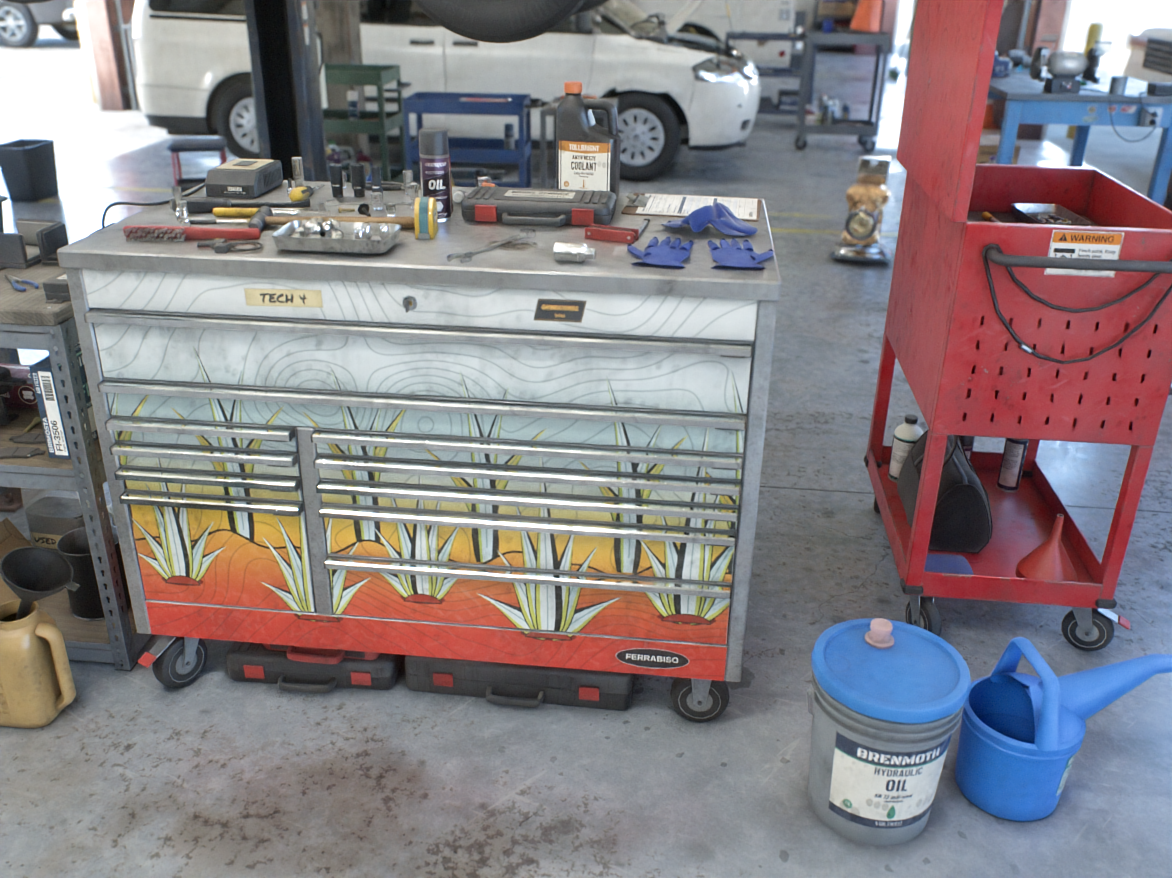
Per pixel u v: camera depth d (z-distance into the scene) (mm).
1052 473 3758
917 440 3208
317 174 6182
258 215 2275
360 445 2210
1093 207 2952
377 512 2285
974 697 2346
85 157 9006
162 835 2179
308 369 2179
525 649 2415
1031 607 2984
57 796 2275
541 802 2278
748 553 2241
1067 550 2954
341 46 7465
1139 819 2256
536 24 3375
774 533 3344
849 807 2160
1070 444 3983
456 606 2386
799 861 2139
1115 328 2394
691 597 2305
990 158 6798
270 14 6013
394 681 2616
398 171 7407
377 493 2255
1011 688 2360
